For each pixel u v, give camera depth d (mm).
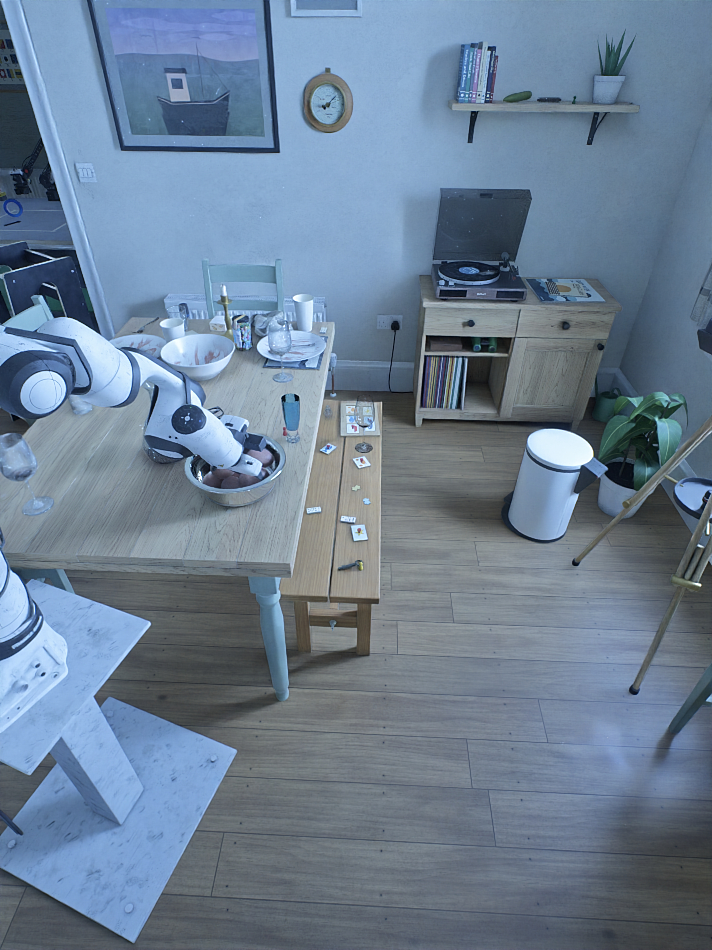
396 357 3288
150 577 2218
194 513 1410
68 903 1369
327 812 1546
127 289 3101
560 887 1412
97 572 2237
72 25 2377
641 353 2994
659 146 2557
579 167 2625
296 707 1789
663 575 2243
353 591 1596
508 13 2287
